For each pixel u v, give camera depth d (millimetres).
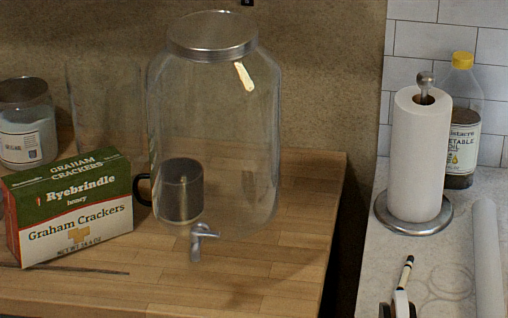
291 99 1740
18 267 1436
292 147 1785
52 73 1756
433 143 1505
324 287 1633
